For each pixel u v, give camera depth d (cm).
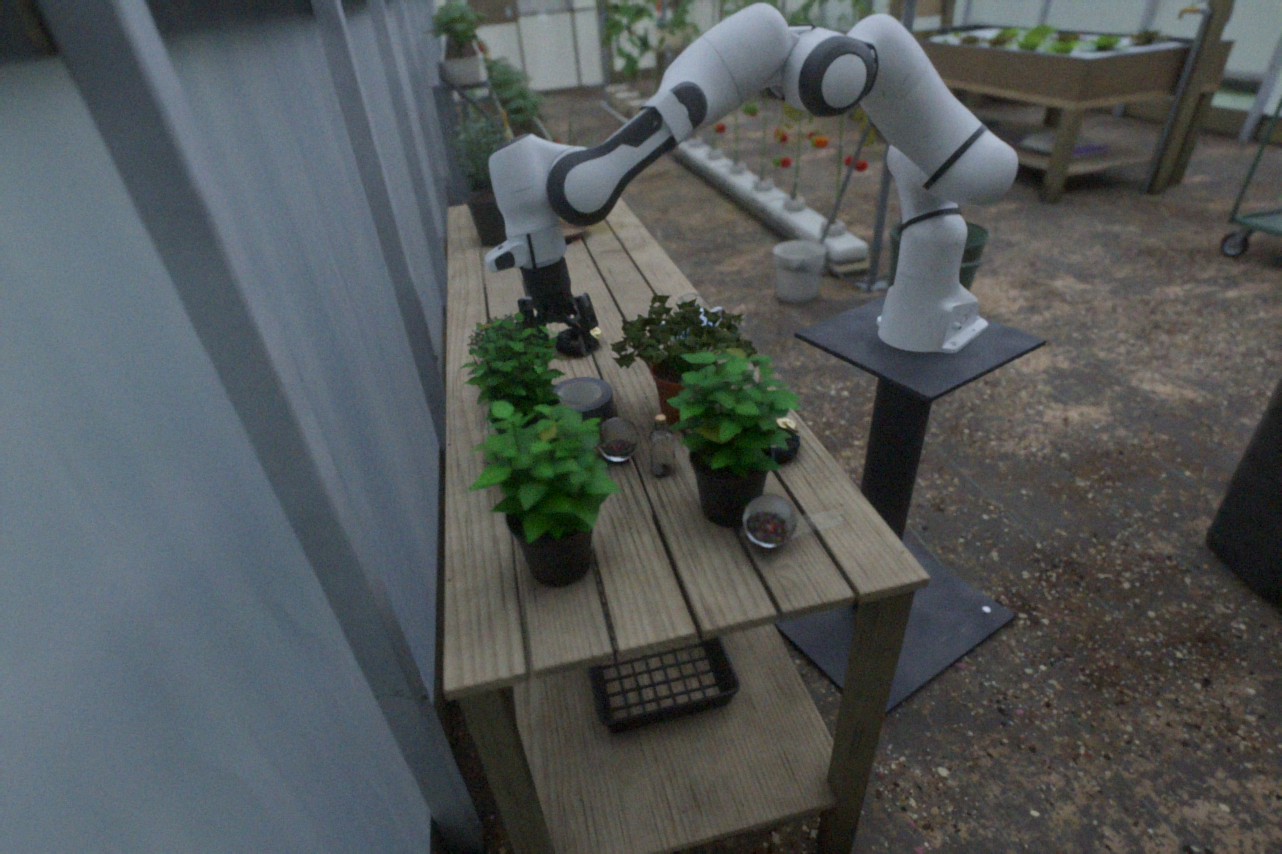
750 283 362.9
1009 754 143.2
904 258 124.6
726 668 136.0
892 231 293.3
